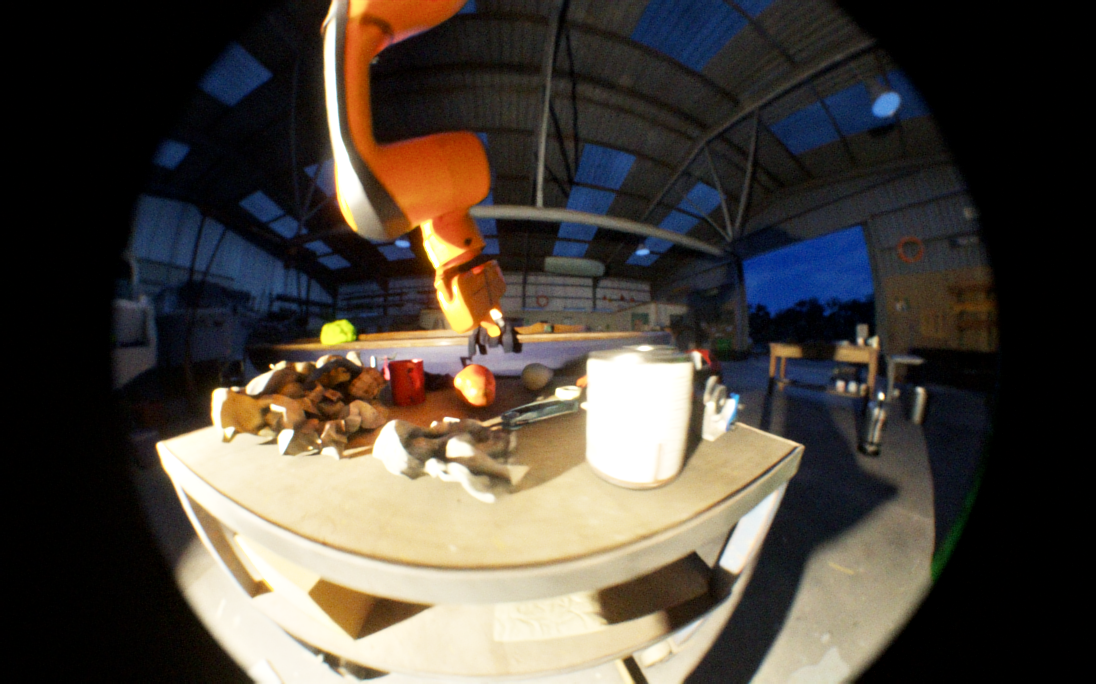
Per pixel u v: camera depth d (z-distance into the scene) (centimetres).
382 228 14.0
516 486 16.4
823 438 88.5
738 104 171.7
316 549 5.2
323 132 177.4
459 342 121.3
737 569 15.0
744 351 616.2
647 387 14.6
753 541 14.7
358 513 9.5
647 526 11.0
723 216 559.7
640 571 9.5
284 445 11.2
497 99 251.0
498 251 826.1
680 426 14.9
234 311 118.4
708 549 50.4
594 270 744.5
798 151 202.1
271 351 97.2
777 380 219.4
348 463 15.0
